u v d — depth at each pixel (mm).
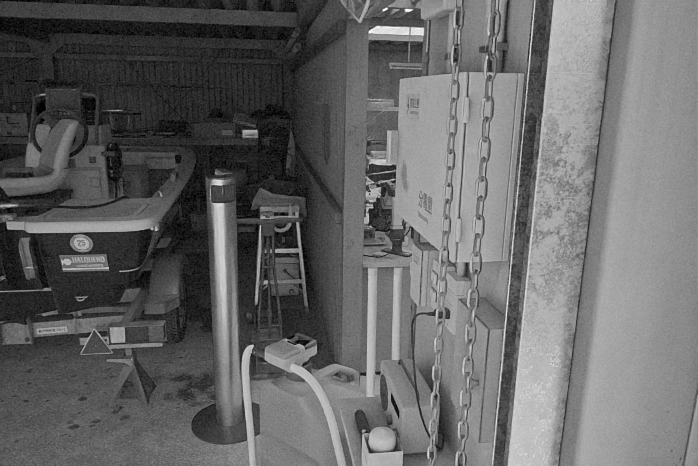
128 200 3062
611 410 544
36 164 3793
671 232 507
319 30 4099
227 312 2736
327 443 1936
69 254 2643
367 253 3430
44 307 2873
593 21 476
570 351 552
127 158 5260
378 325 3369
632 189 490
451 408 1309
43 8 4578
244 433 2825
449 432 1327
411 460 1264
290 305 4568
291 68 7131
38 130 3800
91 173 3860
